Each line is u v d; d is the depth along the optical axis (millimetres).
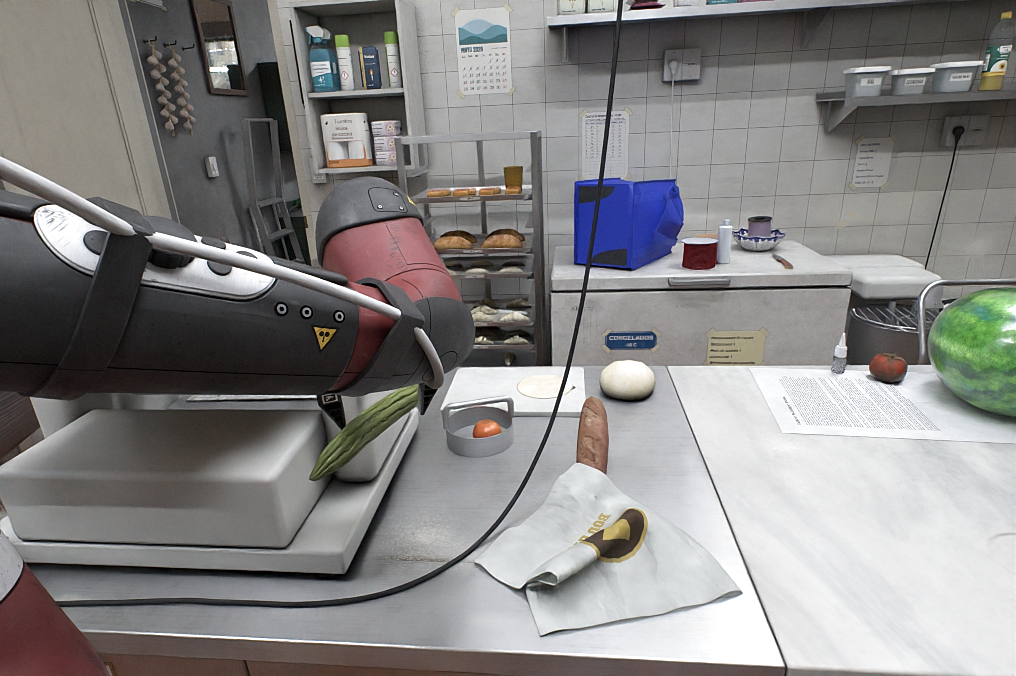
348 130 2550
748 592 700
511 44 2574
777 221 2730
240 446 764
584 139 2683
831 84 2506
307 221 2956
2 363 249
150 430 819
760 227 2454
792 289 2165
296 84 2724
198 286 293
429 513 872
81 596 745
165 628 690
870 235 2711
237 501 711
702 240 2242
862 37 2433
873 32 2423
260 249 4236
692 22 2475
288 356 333
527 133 2070
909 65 2452
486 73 2624
